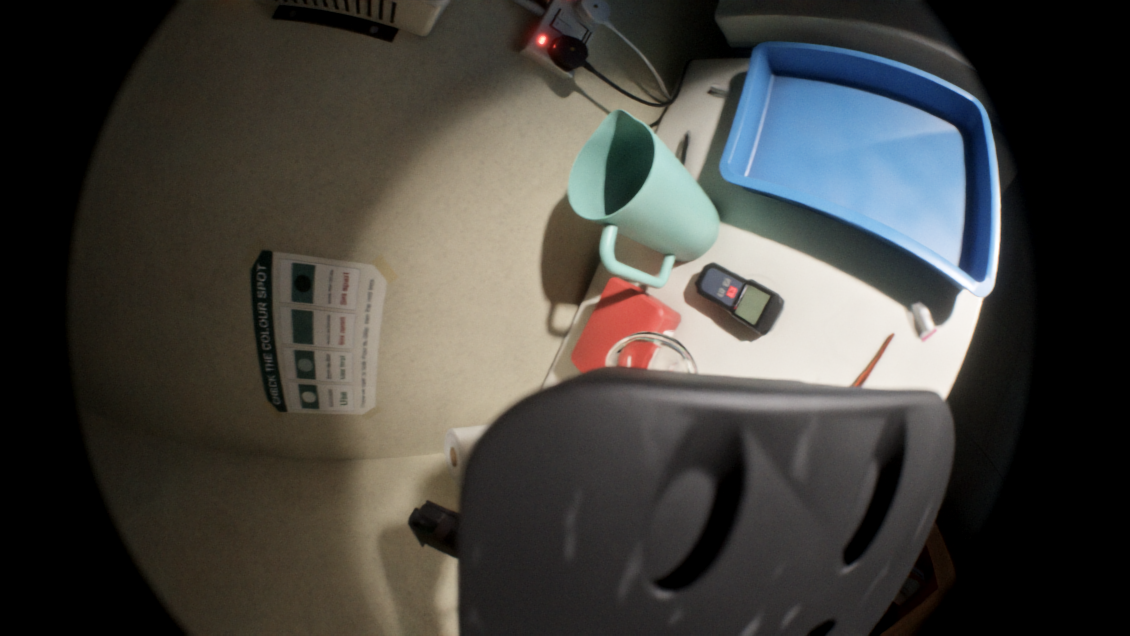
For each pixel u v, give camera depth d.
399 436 0.512
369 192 0.298
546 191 0.435
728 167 0.299
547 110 0.363
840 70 0.159
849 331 0.212
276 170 0.212
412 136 0.292
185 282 0.170
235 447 0.290
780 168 0.281
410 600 0.271
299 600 0.163
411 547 0.366
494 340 0.529
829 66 0.169
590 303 0.555
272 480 0.312
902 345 0.152
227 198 0.181
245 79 0.122
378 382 0.432
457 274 0.425
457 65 0.268
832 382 0.222
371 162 0.280
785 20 0.185
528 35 0.279
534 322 0.561
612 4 0.294
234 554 0.142
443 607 0.284
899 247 0.149
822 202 0.206
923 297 0.130
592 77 0.363
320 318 0.329
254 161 0.187
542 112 0.361
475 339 0.504
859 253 0.203
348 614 0.193
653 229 0.296
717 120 0.358
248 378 0.283
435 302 0.427
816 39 0.175
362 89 0.225
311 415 0.378
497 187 0.390
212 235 0.183
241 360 0.267
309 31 0.140
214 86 0.094
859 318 0.203
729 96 0.334
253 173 0.193
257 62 0.120
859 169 0.188
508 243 0.447
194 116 0.093
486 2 0.227
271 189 0.218
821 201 0.207
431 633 0.230
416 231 0.359
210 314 0.213
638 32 0.344
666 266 0.369
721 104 0.349
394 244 0.350
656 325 0.356
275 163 0.207
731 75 0.325
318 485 0.372
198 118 0.100
